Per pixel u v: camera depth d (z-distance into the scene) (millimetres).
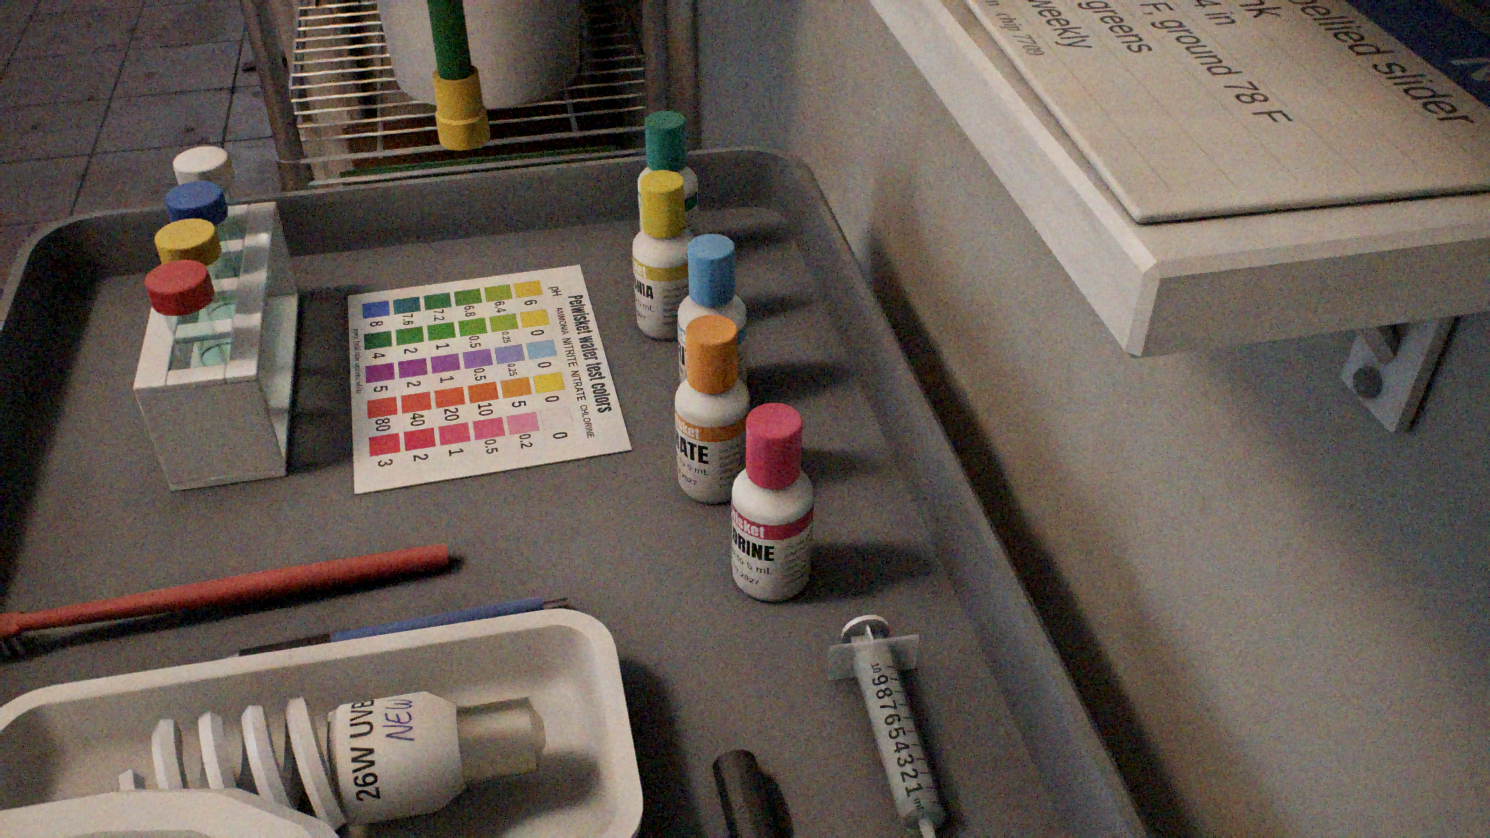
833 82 849
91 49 2998
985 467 662
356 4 1631
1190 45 276
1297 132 246
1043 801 463
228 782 416
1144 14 288
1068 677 462
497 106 1410
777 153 752
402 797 429
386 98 2148
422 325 685
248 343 576
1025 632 478
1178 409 459
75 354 669
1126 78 264
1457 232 225
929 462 557
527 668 496
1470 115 251
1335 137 244
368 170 1435
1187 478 459
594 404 635
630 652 518
